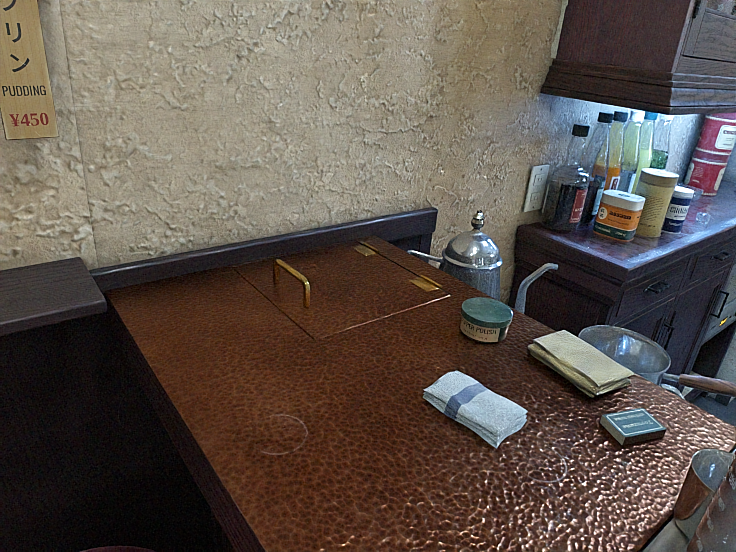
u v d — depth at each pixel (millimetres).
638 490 471
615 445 524
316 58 824
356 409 547
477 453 501
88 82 646
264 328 679
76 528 872
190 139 755
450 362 640
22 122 580
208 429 503
